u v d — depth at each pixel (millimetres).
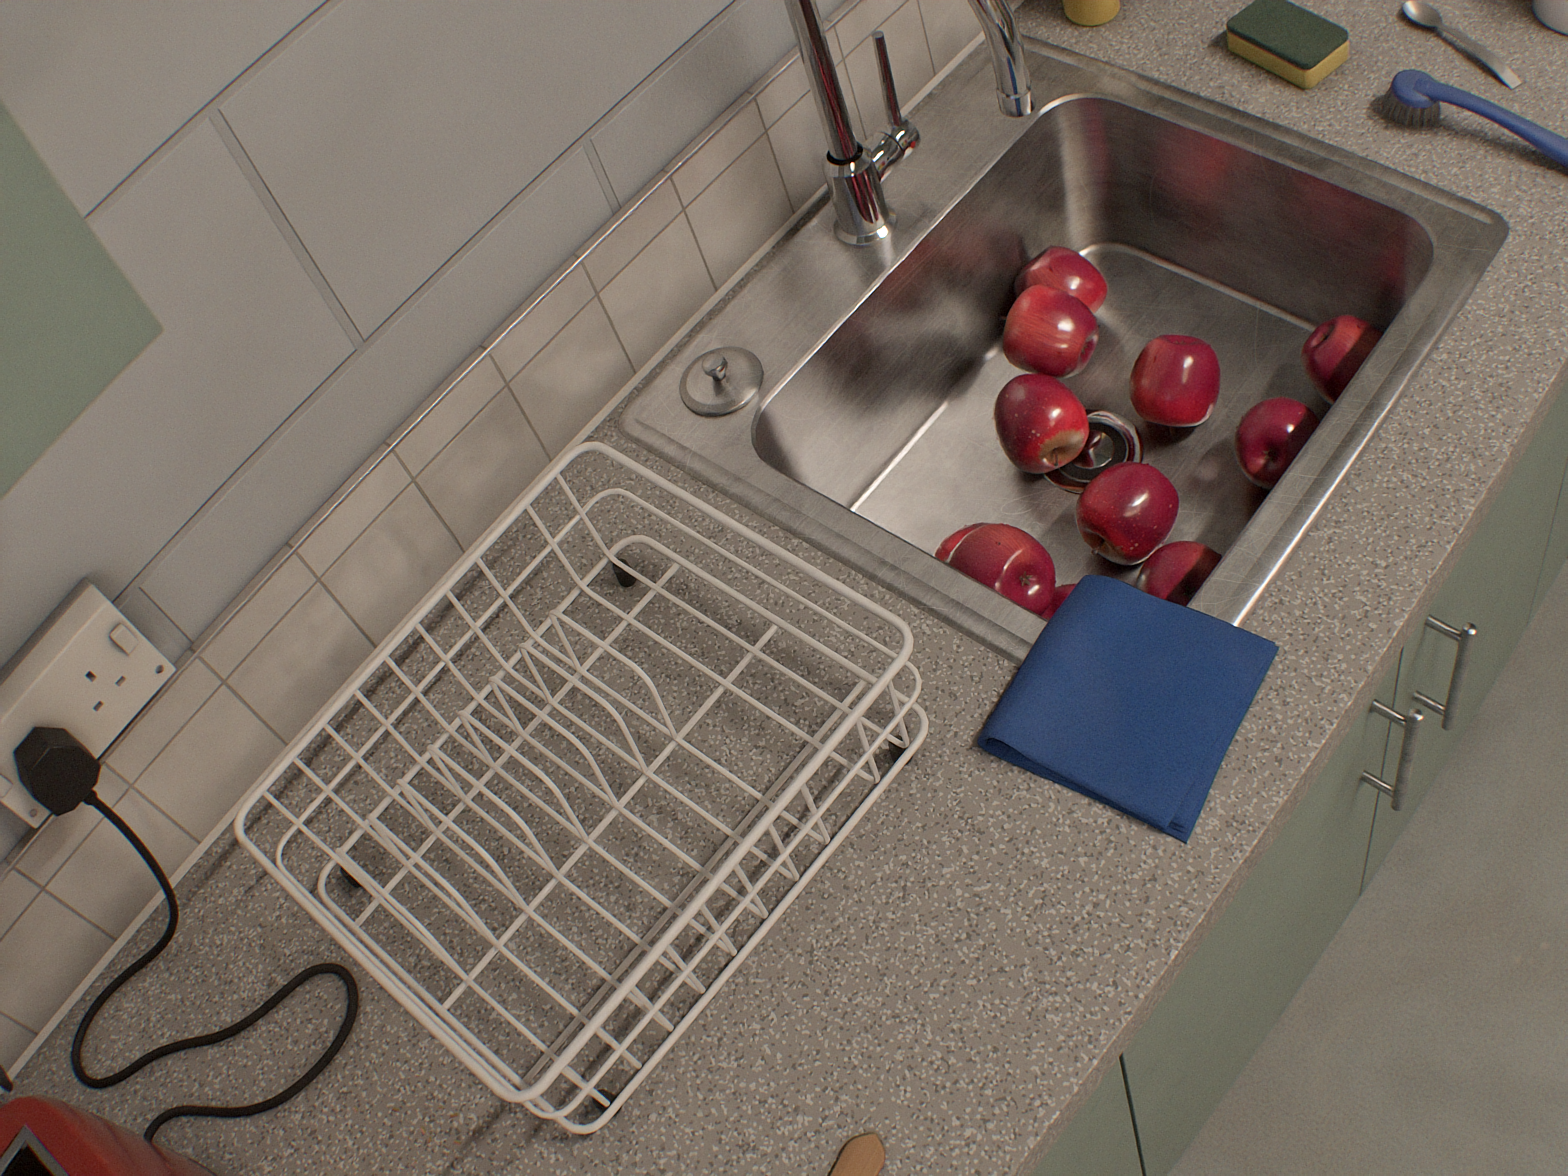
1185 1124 1492
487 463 1192
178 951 1085
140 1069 1038
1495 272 1145
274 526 1067
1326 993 1775
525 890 1051
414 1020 1016
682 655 1096
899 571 1117
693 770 1072
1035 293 1323
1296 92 1296
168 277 909
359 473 1100
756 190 1285
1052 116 1357
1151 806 974
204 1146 995
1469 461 1061
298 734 1160
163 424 955
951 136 1352
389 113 982
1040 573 1156
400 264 1050
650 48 1132
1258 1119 1715
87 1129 821
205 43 851
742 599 1109
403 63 971
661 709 1033
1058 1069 905
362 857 1094
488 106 1043
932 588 1104
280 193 946
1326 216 1262
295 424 1041
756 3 1193
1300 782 975
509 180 1090
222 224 922
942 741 1041
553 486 1239
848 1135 912
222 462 1006
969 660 1069
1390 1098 1688
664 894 1026
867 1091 925
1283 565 1051
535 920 1037
